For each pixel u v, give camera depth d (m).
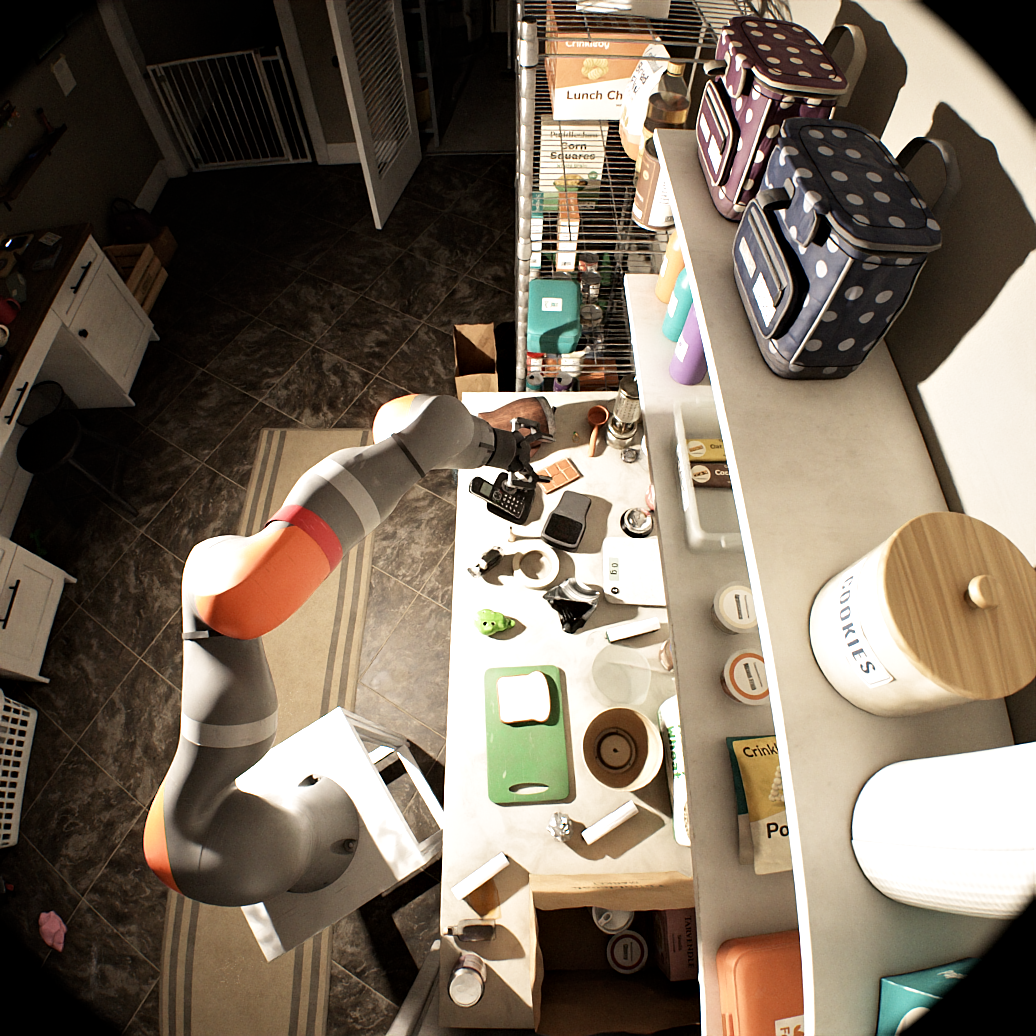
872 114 0.672
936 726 0.486
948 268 0.569
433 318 2.976
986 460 0.530
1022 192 0.447
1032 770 0.287
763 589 0.549
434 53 3.364
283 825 0.819
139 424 2.706
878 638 0.422
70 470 2.596
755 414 0.641
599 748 1.191
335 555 0.815
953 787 0.350
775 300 0.597
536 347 1.572
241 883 0.746
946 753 0.474
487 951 1.034
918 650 0.390
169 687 2.144
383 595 2.306
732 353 0.681
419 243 3.242
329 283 3.108
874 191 0.509
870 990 0.391
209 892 0.740
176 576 2.351
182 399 2.768
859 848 0.433
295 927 1.063
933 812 0.356
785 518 0.583
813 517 0.583
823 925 0.418
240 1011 1.648
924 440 0.627
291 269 3.168
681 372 1.031
